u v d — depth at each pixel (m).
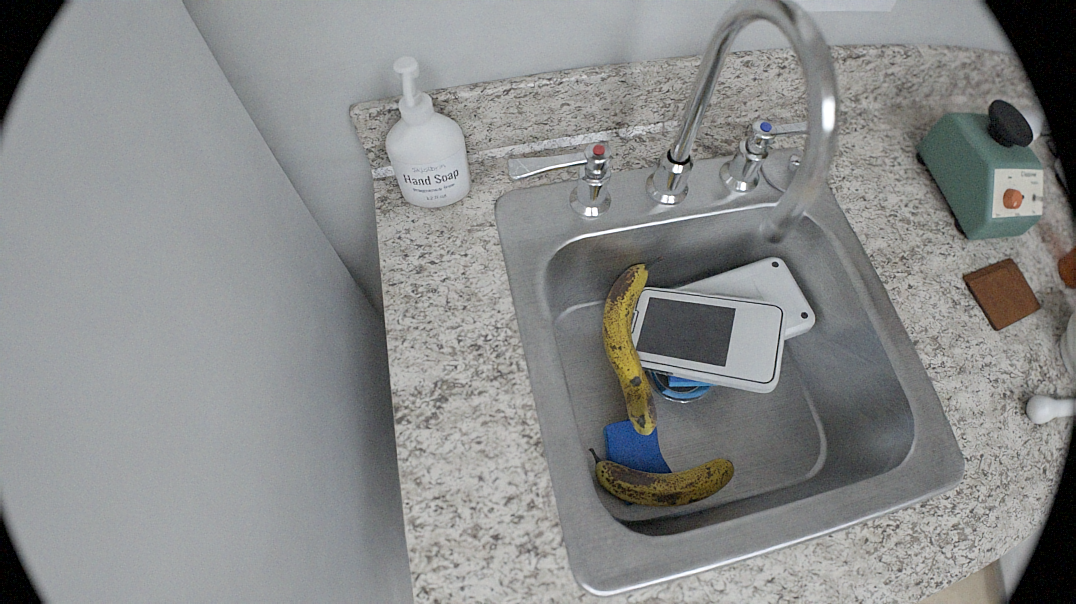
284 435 0.451
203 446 0.319
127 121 0.286
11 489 0.161
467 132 0.592
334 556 0.506
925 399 0.484
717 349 0.582
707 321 0.602
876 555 0.425
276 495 0.410
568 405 0.490
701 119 0.489
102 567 0.206
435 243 0.575
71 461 0.204
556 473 0.460
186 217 0.347
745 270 0.656
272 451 0.421
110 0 0.266
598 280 0.672
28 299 0.193
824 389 0.623
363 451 0.690
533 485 0.460
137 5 0.300
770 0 0.323
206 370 0.342
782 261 0.652
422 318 0.535
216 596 0.293
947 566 0.415
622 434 0.611
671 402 0.655
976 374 0.497
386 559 0.690
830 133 0.307
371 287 0.913
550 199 0.597
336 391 0.626
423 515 0.450
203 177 0.380
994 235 0.558
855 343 0.558
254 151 0.493
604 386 0.665
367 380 0.785
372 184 0.672
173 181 0.335
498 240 0.576
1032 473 0.446
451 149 0.522
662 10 0.515
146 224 0.297
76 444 0.209
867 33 0.581
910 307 0.534
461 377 0.506
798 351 0.666
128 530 0.231
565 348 0.689
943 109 0.677
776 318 0.574
